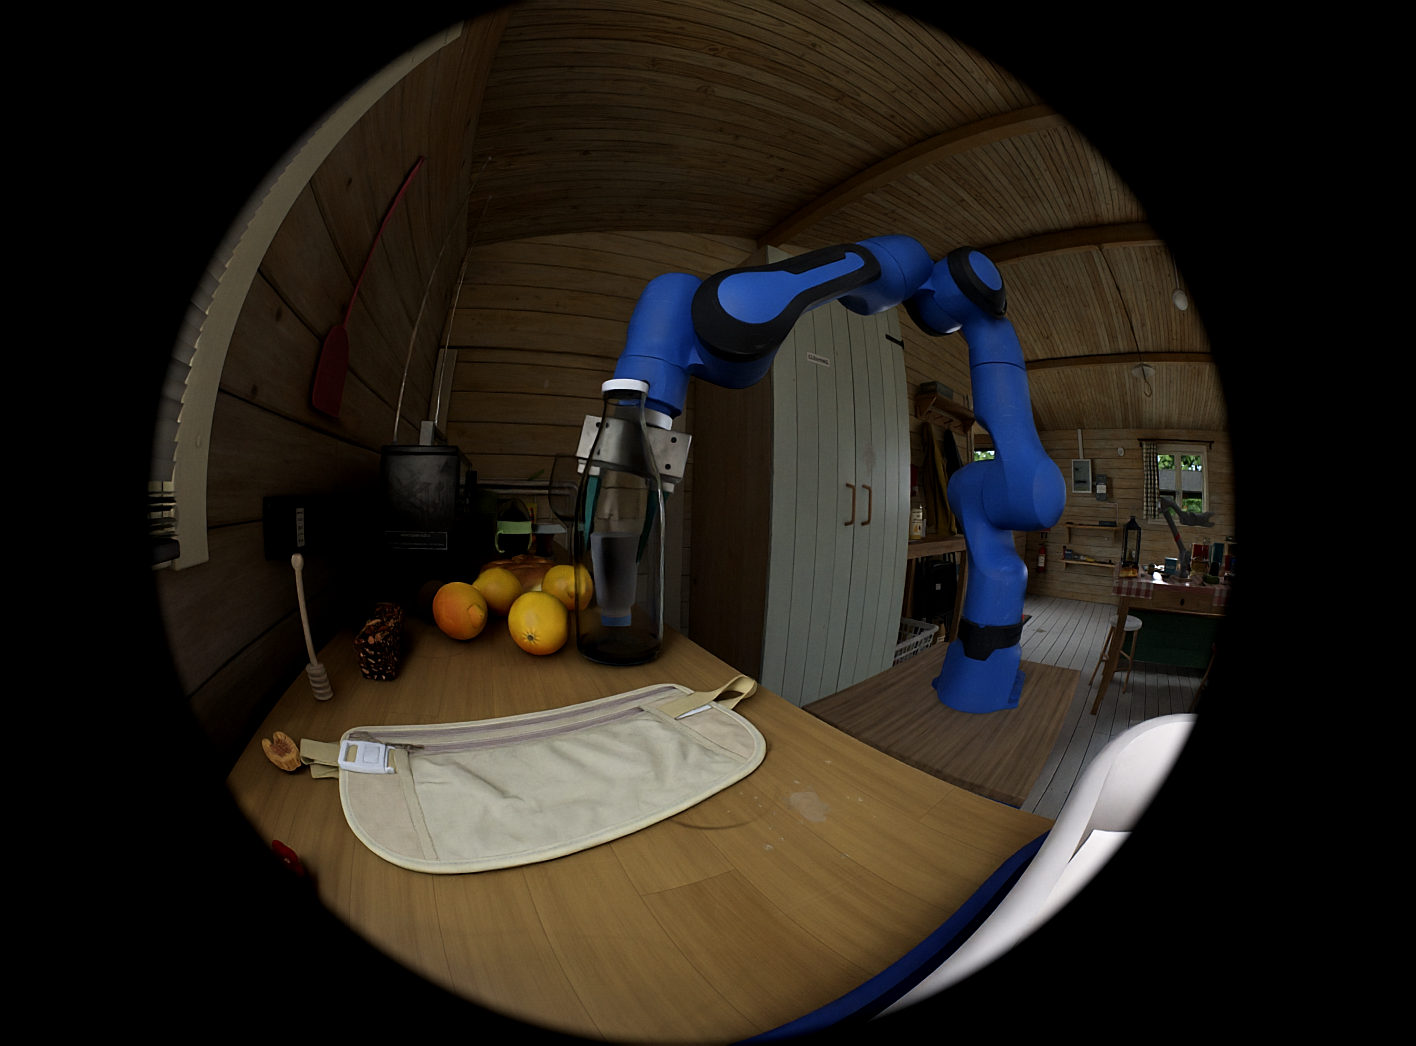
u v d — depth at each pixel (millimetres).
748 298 341
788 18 252
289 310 198
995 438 453
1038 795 687
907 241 427
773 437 1241
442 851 89
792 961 54
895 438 1525
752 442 1339
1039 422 3459
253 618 176
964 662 484
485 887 81
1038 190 775
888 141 843
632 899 94
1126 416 2136
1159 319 808
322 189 135
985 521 497
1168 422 1512
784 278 357
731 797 172
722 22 295
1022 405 428
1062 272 1416
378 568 684
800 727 246
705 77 562
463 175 689
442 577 491
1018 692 444
